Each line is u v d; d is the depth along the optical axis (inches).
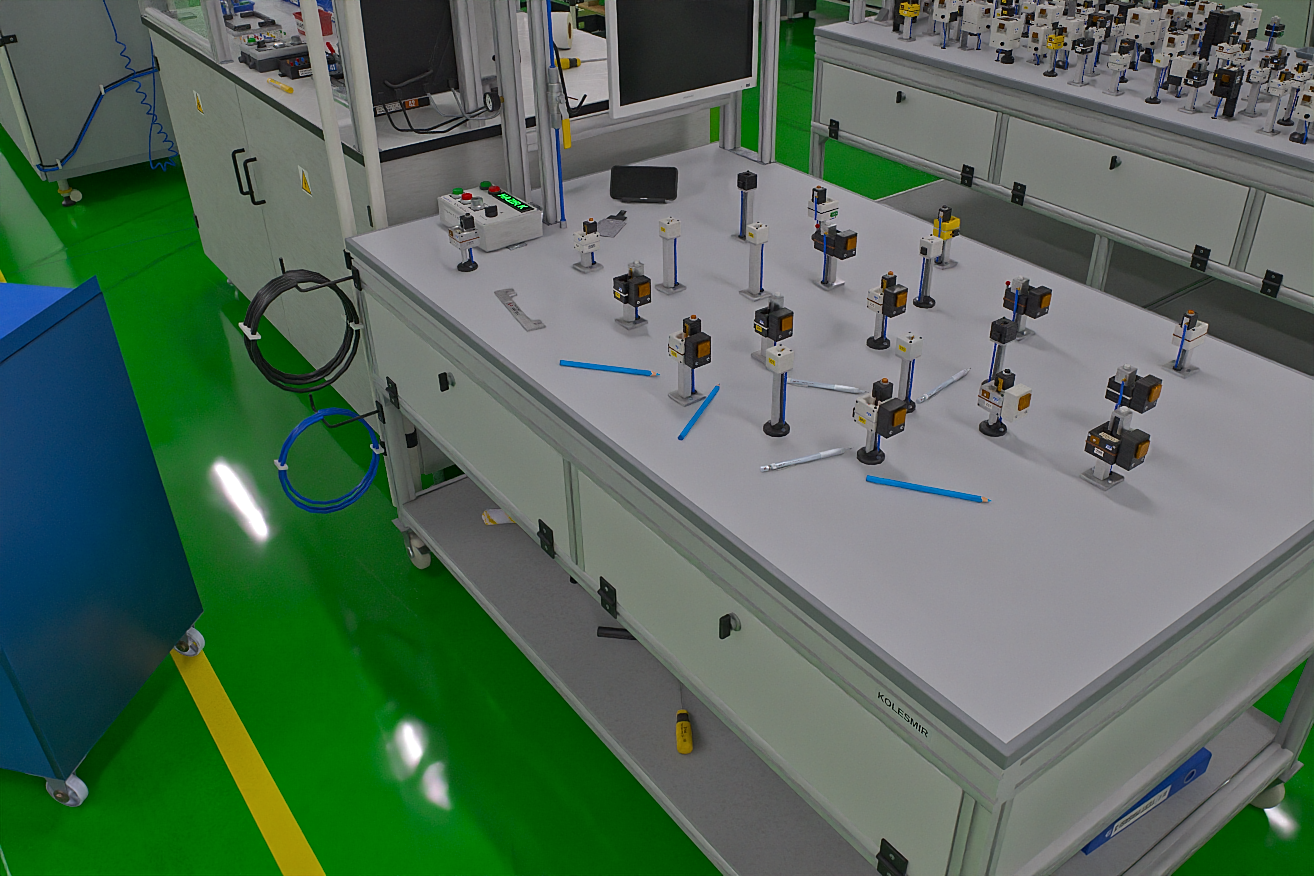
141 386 142.33
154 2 190.10
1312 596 66.25
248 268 146.78
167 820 85.33
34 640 78.50
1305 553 59.31
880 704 52.18
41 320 76.28
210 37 123.79
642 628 71.09
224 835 84.12
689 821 75.60
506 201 92.20
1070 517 58.93
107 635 86.37
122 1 187.08
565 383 71.82
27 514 76.68
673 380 71.89
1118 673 49.33
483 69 101.69
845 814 58.27
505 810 85.76
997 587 54.34
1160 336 75.76
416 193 101.85
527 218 90.28
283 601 106.76
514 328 78.44
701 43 97.51
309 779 88.57
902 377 67.19
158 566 91.97
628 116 100.62
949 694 48.47
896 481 61.40
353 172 101.36
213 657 100.43
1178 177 114.52
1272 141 107.54
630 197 97.99
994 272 84.85
